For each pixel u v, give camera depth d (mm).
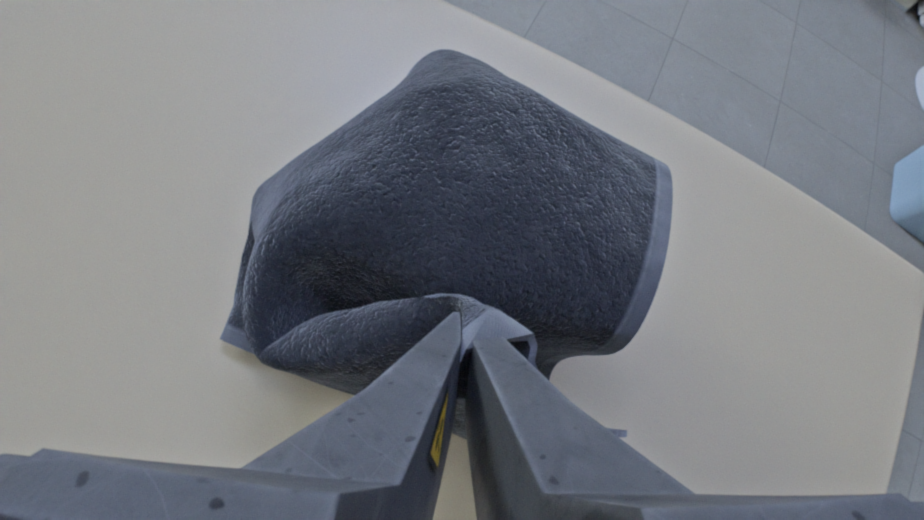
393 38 213
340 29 211
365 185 119
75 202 179
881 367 199
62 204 178
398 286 123
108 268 174
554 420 66
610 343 127
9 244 171
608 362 186
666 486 53
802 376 194
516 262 118
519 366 82
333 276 127
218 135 192
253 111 197
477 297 119
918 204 1048
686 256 201
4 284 167
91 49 196
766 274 204
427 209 118
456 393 96
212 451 163
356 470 53
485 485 79
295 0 213
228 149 191
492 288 119
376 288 127
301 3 213
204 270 178
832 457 186
